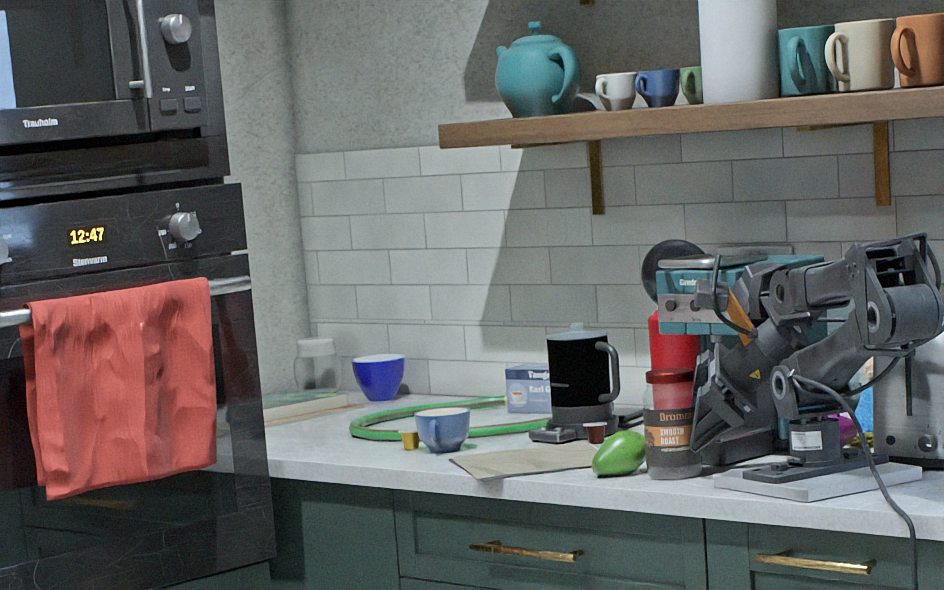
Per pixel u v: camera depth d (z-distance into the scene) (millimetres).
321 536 3513
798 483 2807
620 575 3076
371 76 4045
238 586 3482
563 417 3421
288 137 4217
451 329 4019
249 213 4170
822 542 2803
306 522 3533
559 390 3417
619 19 3602
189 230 3289
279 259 4231
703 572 2956
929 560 2692
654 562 3026
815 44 3163
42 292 3148
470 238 3937
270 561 3620
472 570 3278
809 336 3156
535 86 3526
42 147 3703
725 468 3062
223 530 3419
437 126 3950
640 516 3017
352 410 3974
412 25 3943
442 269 4004
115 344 3160
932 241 3256
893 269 2638
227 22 4090
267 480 3470
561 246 3785
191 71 3283
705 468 3075
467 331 3990
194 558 3385
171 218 3289
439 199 3973
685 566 2976
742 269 3040
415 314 4079
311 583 3556
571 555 3068
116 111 3198
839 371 2785
